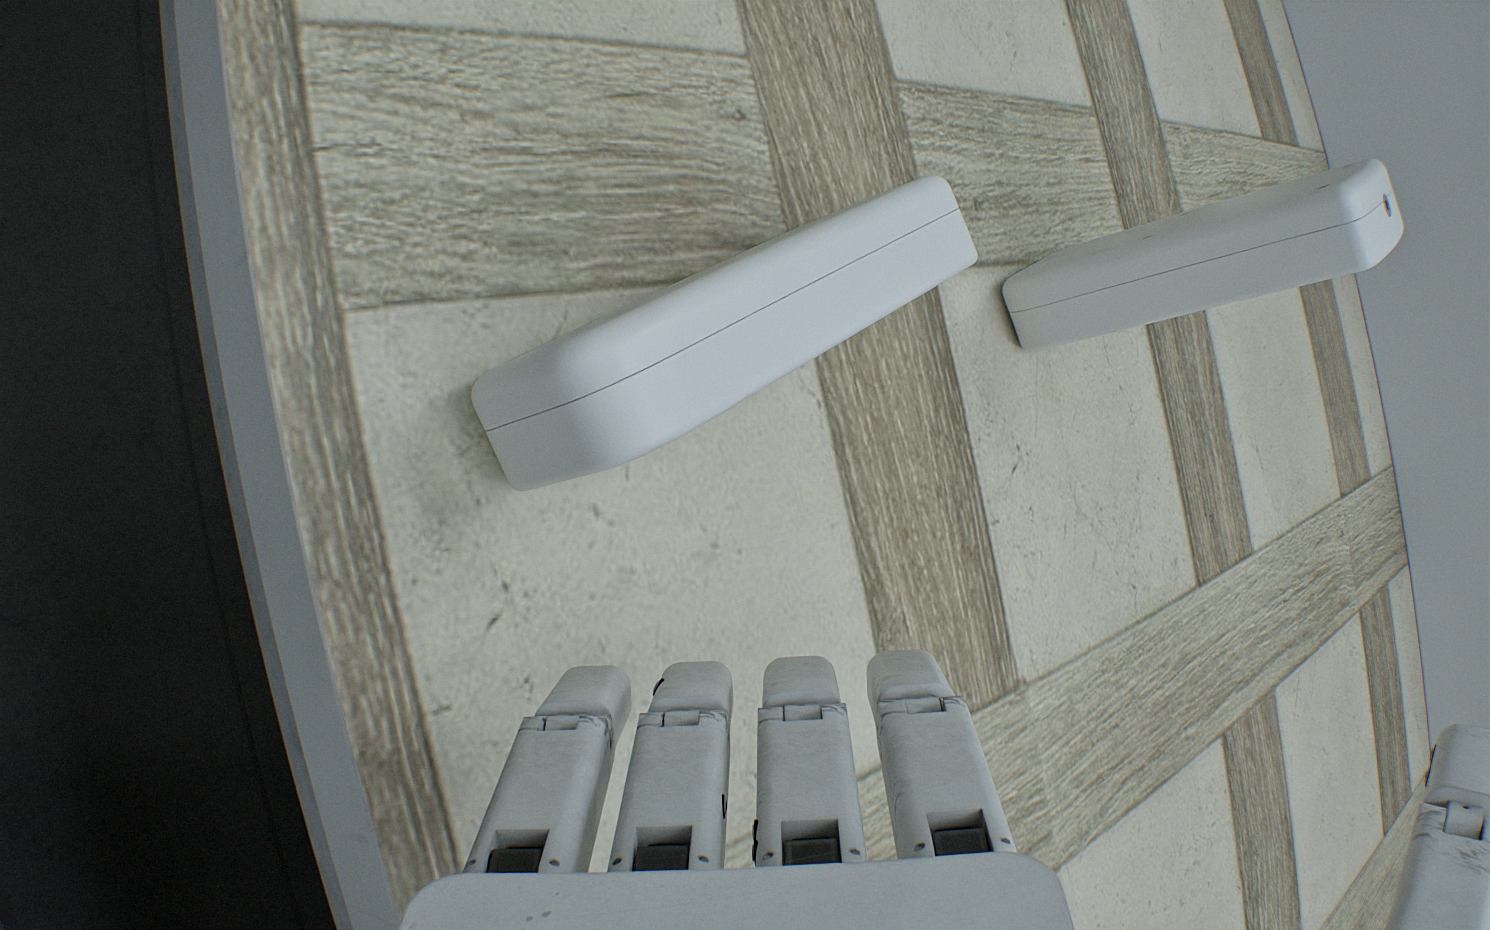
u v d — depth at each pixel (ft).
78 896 2.519
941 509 1.258
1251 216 1.134
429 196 0.883
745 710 1.029
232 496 0.953
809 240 0.894
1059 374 1.464
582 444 0.778
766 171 1.147
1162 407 1.649
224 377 0.842
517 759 0.596
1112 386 1.555
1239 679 1.717
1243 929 1.649
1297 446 2.011
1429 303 2.315
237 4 0.786
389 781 0.793
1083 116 1.623
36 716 2.535
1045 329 1.338
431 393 0.863
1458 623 2.357
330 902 0.959
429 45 0.899
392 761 0.797
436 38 0.905
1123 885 1.417
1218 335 1.829
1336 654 2.031
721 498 1.046
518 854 0.515
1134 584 1.523
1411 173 2.293
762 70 1.166
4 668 2.498
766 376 0.835
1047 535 1.393
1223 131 1.999
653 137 1.051
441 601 0.844
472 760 0.840
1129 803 1.448
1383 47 2.280
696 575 1.013
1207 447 1.737
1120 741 1.450
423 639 0.829
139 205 2.898
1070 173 1.567
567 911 0.439
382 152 0.859
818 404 1.149
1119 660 1.472
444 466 0.862
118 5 2.889
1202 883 1.567
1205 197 1.884
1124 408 1.569
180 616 2.844
